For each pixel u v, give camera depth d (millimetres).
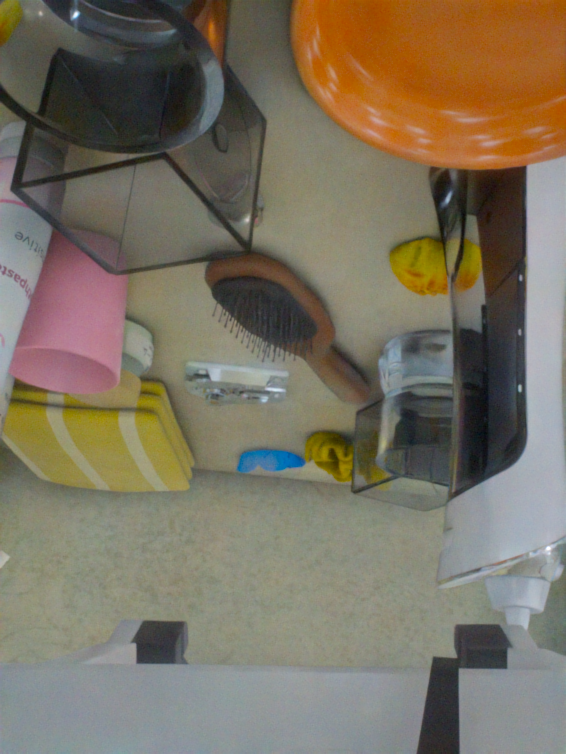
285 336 586
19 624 943
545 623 976
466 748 121
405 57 384
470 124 414
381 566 989
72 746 122
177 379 769
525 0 349
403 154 414
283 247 553
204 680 143
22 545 975
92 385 577
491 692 138
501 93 401
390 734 125
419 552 998
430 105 410
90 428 770
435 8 357
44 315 524
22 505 992
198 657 941
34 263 446
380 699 136
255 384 730
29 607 950
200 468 1008
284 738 124
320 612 966
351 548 995
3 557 631
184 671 146
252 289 561
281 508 1008
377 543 999
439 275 524
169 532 990
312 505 1011
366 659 950
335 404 788
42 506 992
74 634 942
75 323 524
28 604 951
